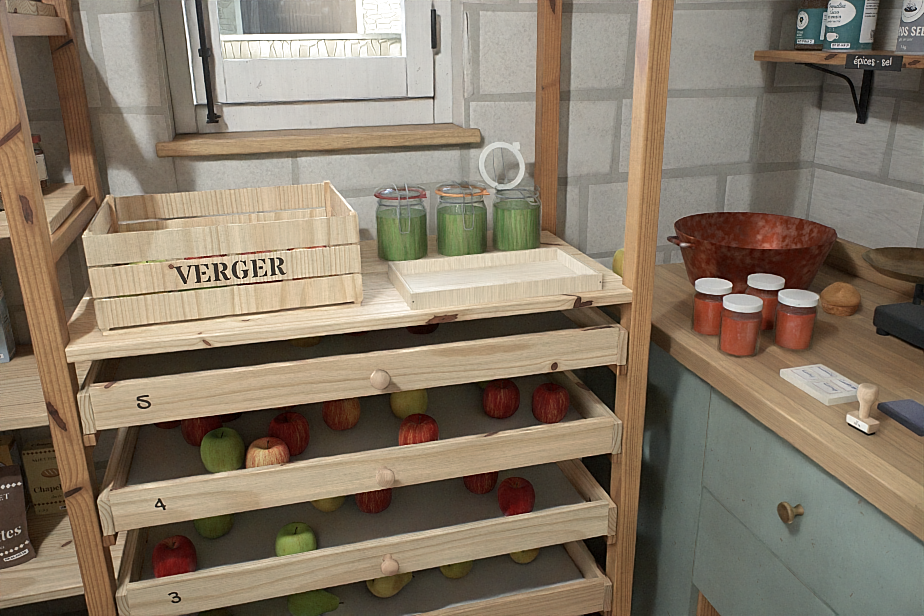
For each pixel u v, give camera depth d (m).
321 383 1.251
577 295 1.333
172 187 1.570
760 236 1.864
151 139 1.531
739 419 1.339
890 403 1.172
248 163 1.596
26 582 1.404
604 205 1.845
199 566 1.417
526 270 1.454
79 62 1.438
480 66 1.663
